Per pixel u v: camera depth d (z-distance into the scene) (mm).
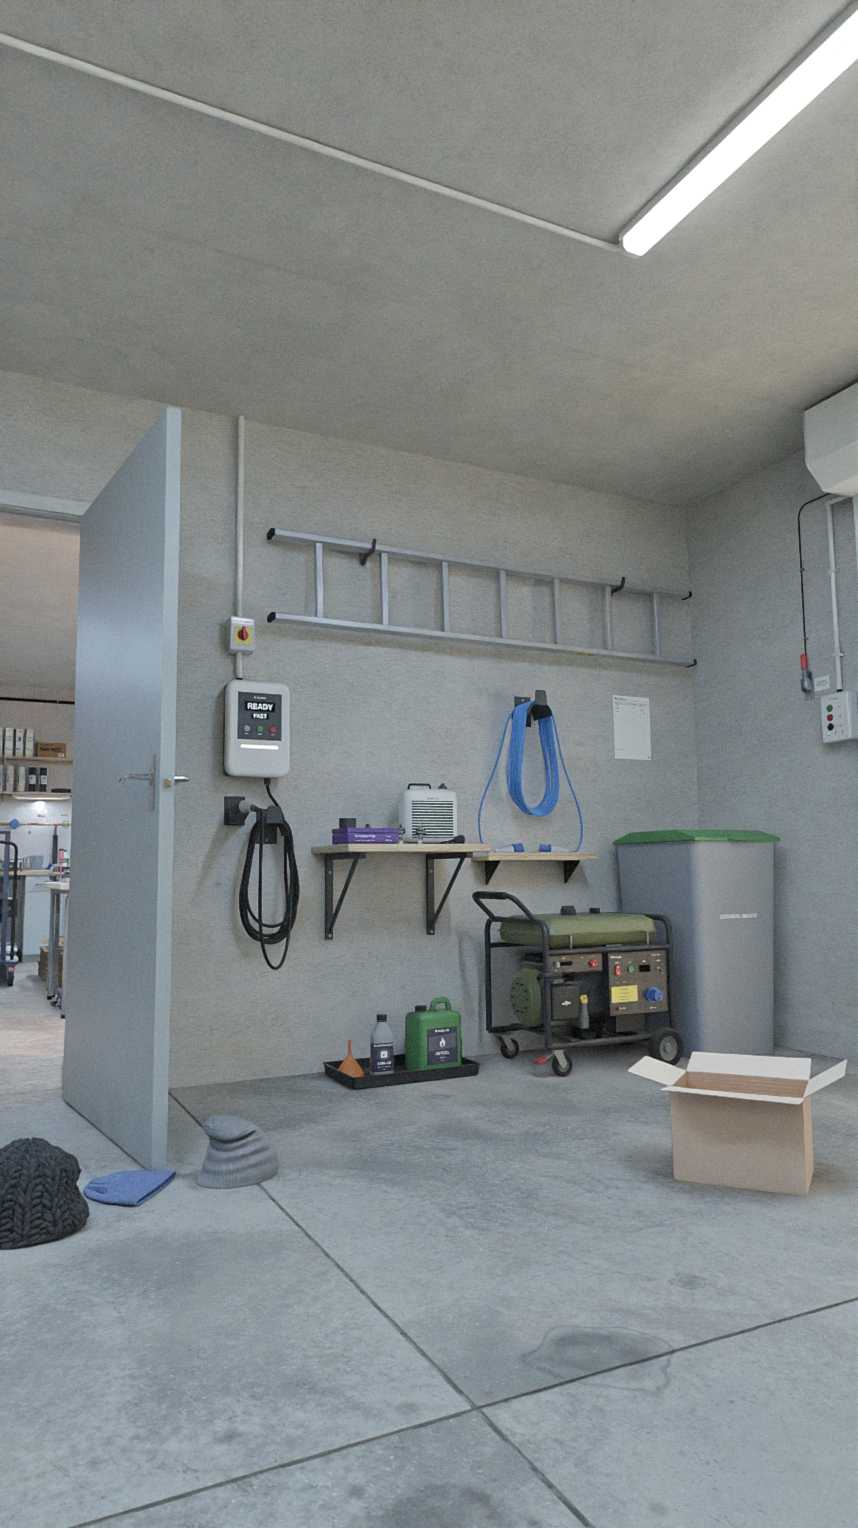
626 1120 2922
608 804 4401
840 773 3892
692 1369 1471
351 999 3759
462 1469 1232
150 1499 1182
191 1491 1197
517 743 4107
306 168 2462
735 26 2067
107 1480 1220
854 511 3814
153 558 2694
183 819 3543
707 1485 1197
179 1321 1645
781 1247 1938
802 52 2129
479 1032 3990
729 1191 2274
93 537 3300
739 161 2366
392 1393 1411
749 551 4395
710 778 4565
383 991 3821
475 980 4007
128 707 2830
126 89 2213
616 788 4431
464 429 3915
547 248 2786
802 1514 1143
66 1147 2702
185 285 2943
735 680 4442
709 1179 2327
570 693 4371
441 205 2603
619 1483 1202
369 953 3812
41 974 7180
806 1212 2133
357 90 2221
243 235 2716
